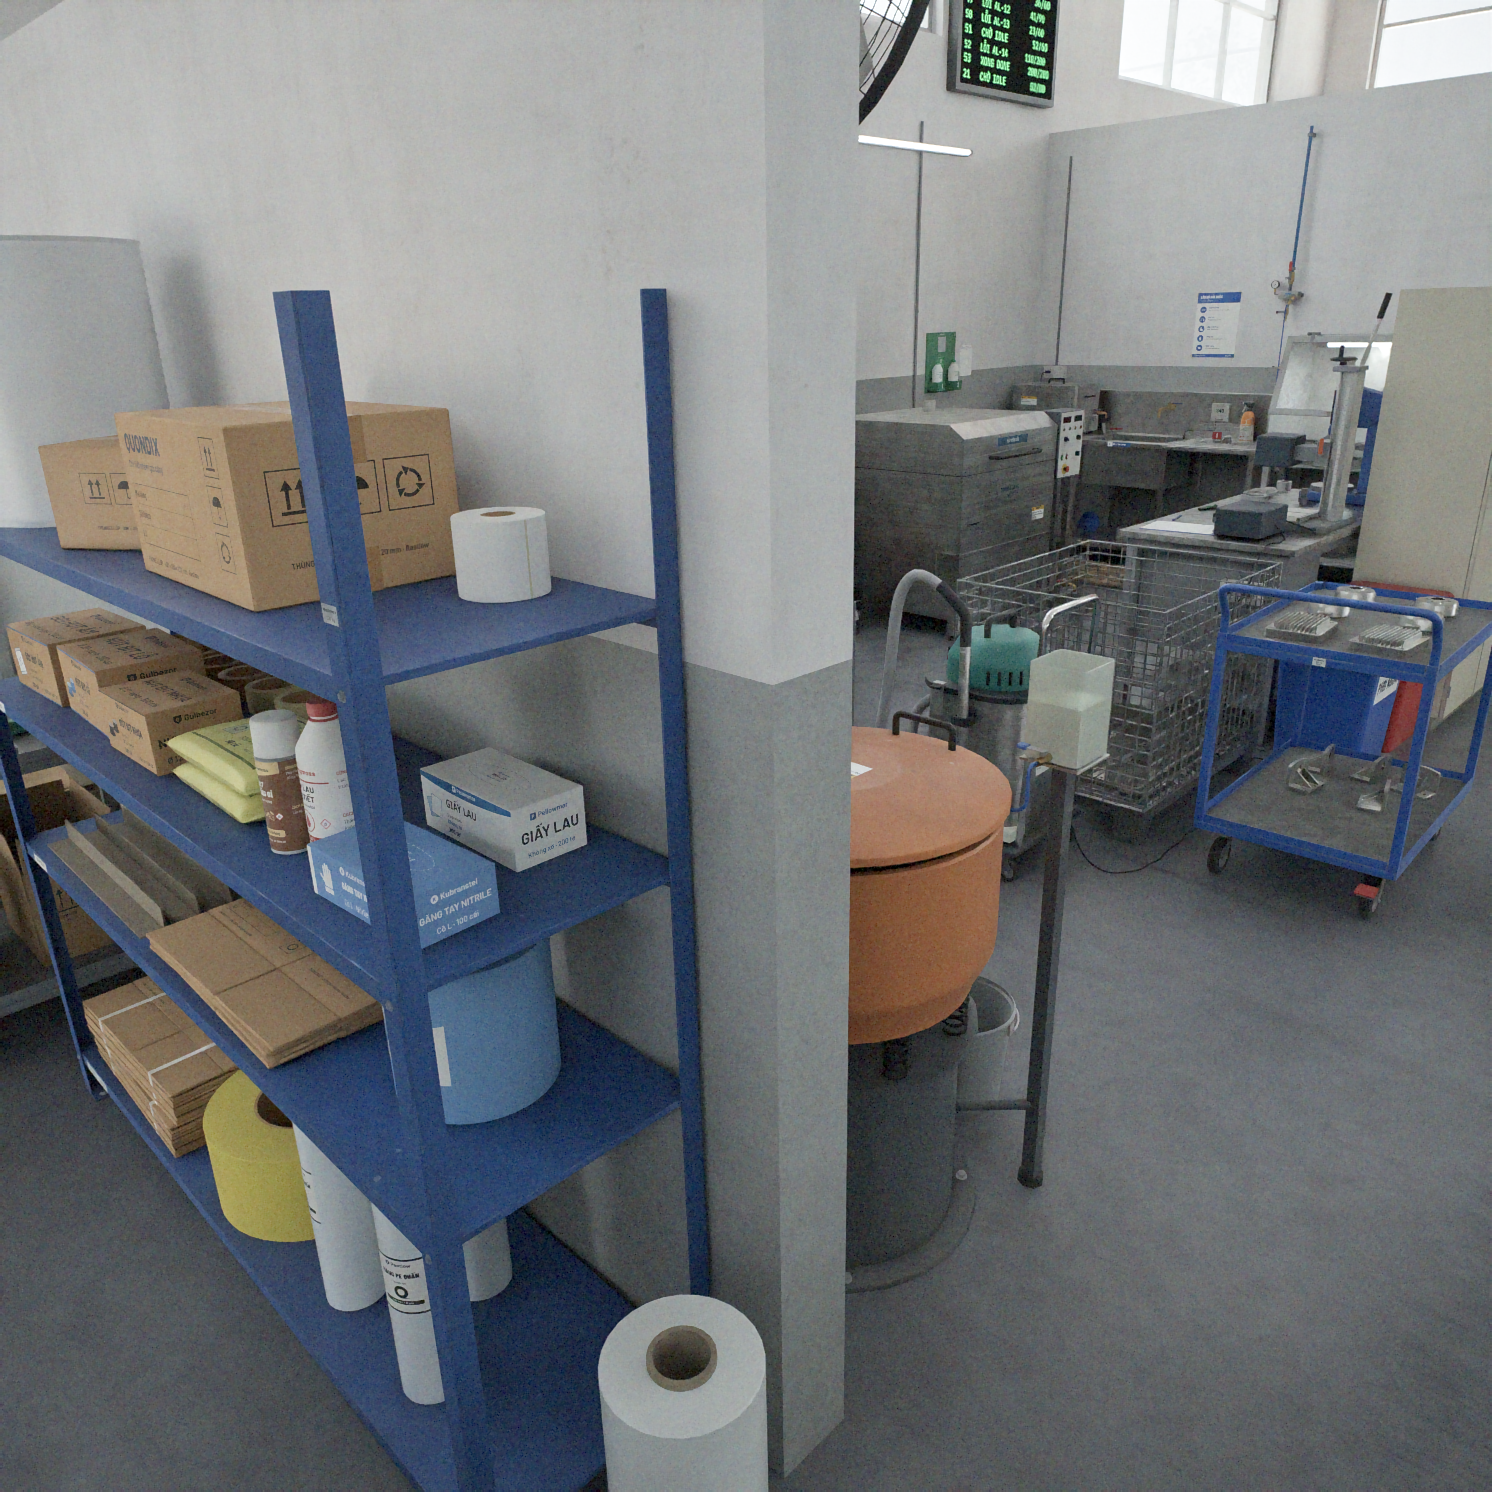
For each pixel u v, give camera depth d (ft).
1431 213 22.420
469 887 4.655
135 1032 8.522
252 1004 6.175
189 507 4.994
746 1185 5.603
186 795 6.107
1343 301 23.901
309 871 5.220
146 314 7.209
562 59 4.438
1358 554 16.300
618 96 4.280
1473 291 14.530
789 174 3.969
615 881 5.052
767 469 4.246
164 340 7.941
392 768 3.970
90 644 7.412
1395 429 15.556
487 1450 5.124
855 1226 7.257
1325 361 24.343
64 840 8.488
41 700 7.750
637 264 4.445
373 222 5.684
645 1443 4.548
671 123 4.130
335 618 3.720
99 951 10.159
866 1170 7.112
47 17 7.894
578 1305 6.709
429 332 5.590
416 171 5.313
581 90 4.409
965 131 25.186
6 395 6.732
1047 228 28.011
